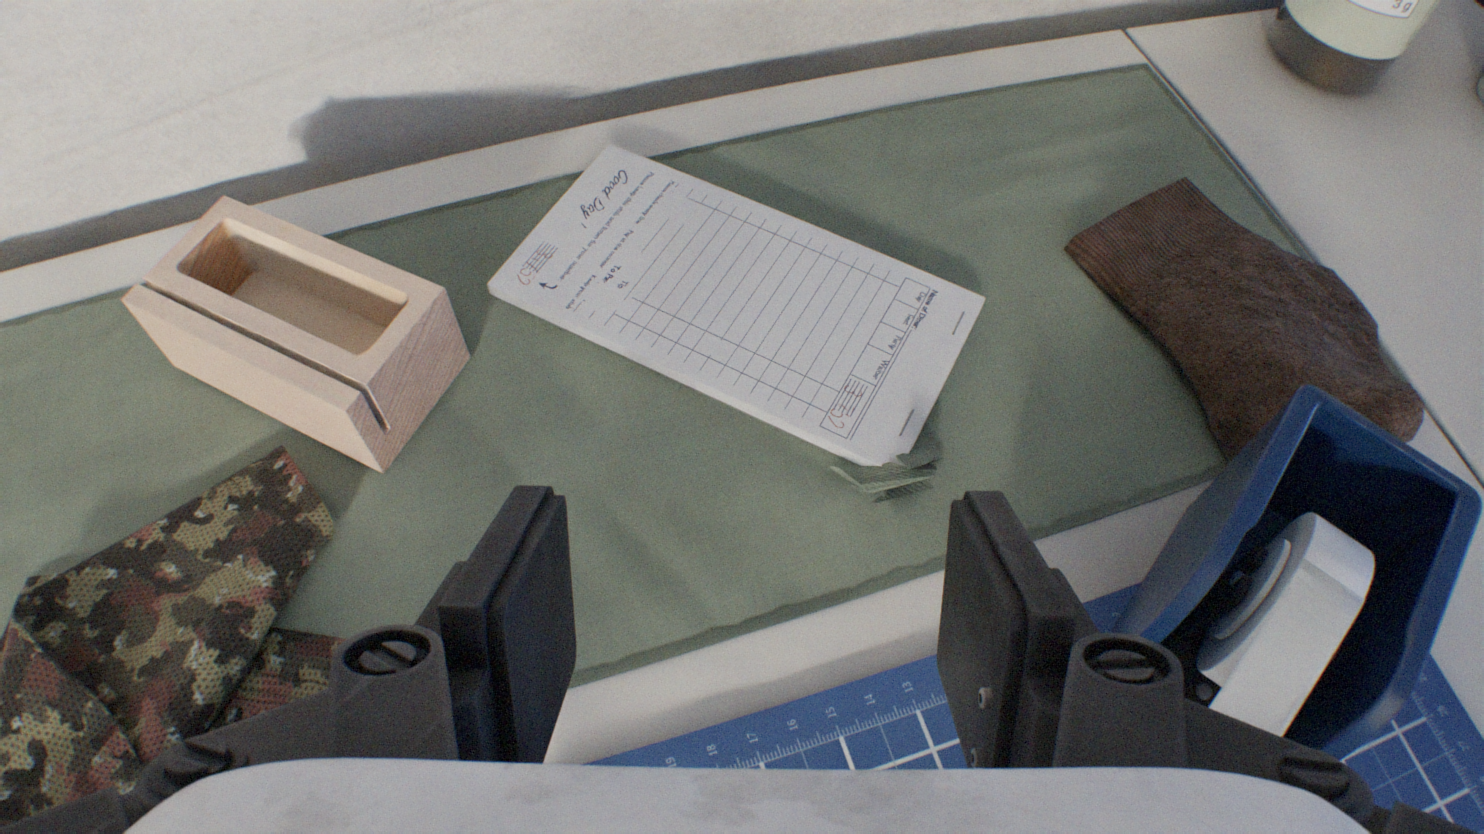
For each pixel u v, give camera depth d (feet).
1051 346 1.189
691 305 1.166
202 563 0.964
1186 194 1.308
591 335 1.146
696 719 0.937
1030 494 1.079
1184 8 1.727
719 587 1.008
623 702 0.943
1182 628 0.910
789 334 1.149
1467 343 1.233
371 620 0.970
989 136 1.386
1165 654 0.323
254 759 0.287
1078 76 1.474
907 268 1.212
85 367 1.117
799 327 1.155
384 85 1.320
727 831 0.204
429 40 1.285
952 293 1.195
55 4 1.044
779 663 0.970
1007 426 1.125
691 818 0.210
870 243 1.264
